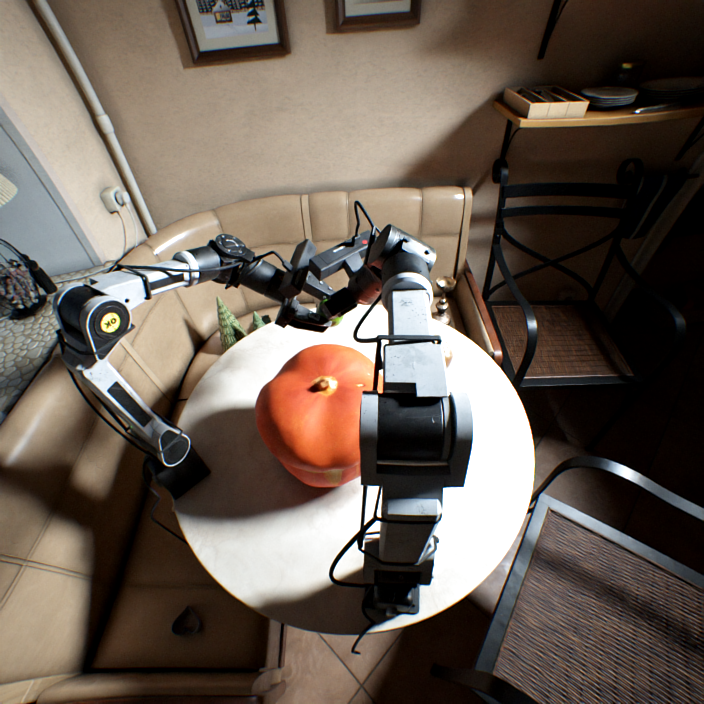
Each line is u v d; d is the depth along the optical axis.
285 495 0.693
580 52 1.001
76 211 0.999
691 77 0.985
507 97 1.043
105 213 1.133
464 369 0.871
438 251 1.383
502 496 0.661
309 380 0.625
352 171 1.279
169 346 1.235
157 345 1.171
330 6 0.925
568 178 1.278
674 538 1.216
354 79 1.056
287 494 0.695
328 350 0.662
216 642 0.750
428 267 0.463
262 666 0.745
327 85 1.068
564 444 1.497
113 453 0.912
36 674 0.660
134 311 1.070
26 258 0.942
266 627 0.792
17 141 0.839
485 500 0.659
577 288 1.667
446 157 1.237
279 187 1.320
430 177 1.294
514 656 0.709
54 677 0.681
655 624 0.734
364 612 0.513
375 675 1.027
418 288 0.401
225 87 1.064
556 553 0.835
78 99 1.016
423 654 1.054
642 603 0.756
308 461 0.573
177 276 0.538
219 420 0.817
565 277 1.621
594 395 1.649
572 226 1.426
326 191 1.336
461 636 1.078
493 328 1.235
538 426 1.566
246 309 1.521
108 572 0.836
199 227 1.241
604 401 1.622
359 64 1.026
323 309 0.582
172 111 1.109
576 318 1.384
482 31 0.965
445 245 1.367
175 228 1.204
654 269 1.907
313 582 0.586
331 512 0.666
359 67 1.032
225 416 0.824
